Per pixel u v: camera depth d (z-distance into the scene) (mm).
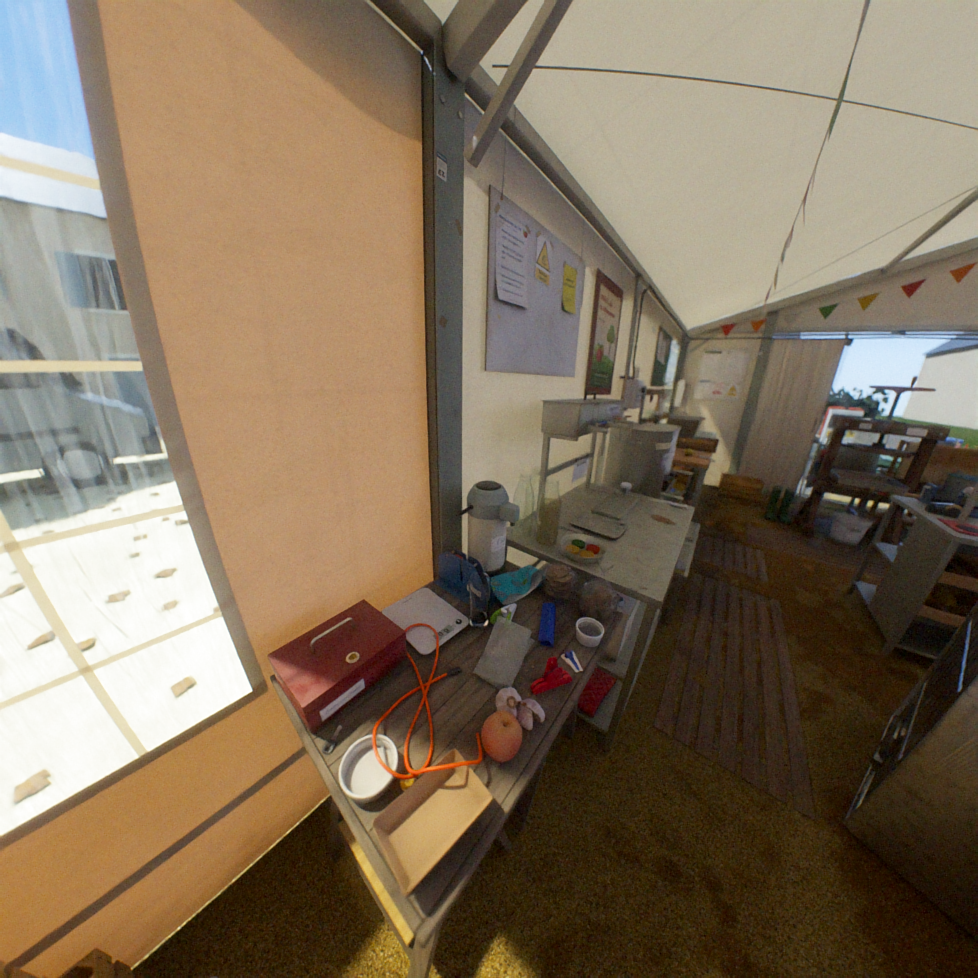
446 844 396
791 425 3717
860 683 1363
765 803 947
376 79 601
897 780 732
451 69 649
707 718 1255
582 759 1120
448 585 1002
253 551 656
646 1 641
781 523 3231
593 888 779
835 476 2803
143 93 372
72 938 488
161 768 581
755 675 1449
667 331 3421
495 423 1255
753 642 1656
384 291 754
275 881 767
